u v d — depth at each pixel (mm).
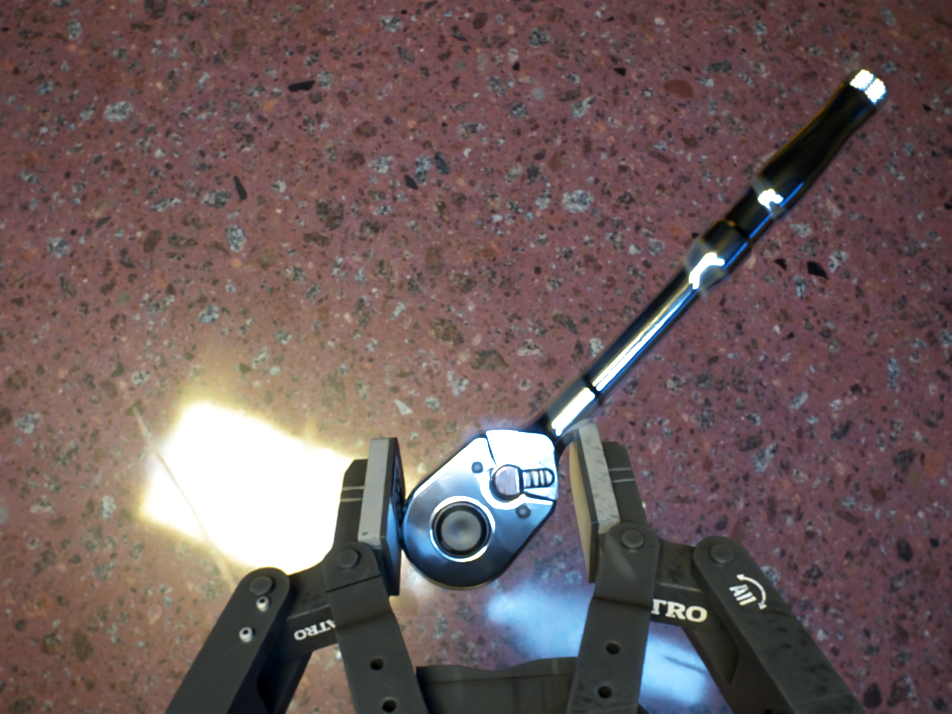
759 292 508
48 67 540
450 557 181
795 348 498
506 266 506
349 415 474
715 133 543
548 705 126
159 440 464
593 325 497
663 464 472
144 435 465
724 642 153
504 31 561
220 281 496
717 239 189
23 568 438
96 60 543
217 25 554
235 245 504
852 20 581
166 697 421
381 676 127
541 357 489
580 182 526
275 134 529
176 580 441
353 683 126
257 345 484
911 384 494
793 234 522
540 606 445
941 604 452
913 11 589
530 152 532
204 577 442
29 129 524
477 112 540
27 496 451
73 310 486
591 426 188
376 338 489
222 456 463
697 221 522
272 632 144
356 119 534
